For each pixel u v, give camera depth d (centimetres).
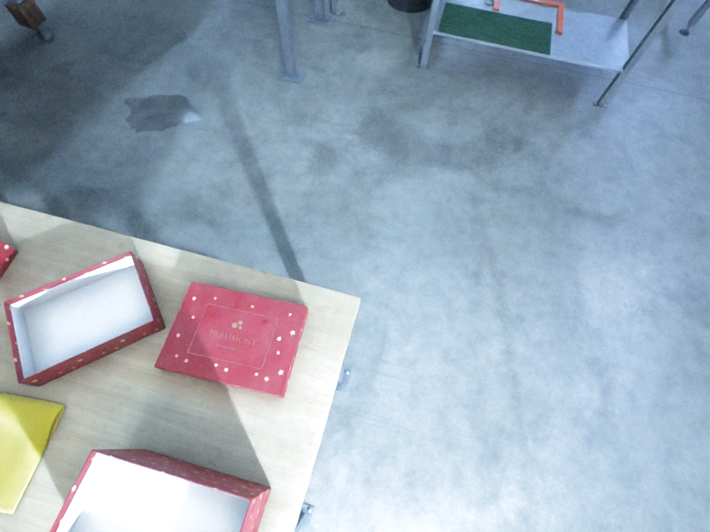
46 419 67.6
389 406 156.1
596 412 158.5
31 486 64.6
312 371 74.8
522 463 149.1
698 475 149.9
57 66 233.1
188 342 72.9
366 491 142.7
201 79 233.5
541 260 188.7
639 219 201.9
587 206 204.2
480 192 205.2
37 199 191.6
